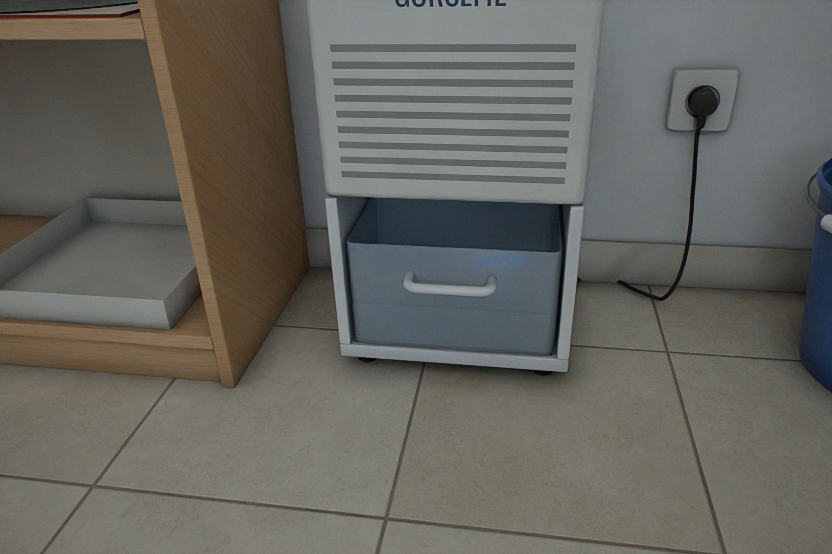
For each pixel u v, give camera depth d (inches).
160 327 33.58
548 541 25.57
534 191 28.95
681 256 40.82
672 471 28.48
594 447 29.86
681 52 35.44
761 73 35.32
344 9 26.49
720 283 41.29
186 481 28.81
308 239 44.50
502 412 32.09
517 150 28.18
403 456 29.73
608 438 30.33
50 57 40.86
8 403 33.78
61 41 40.24
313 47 27.48
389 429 31.28
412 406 32.66
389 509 27.15
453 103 27.63
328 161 29.82
